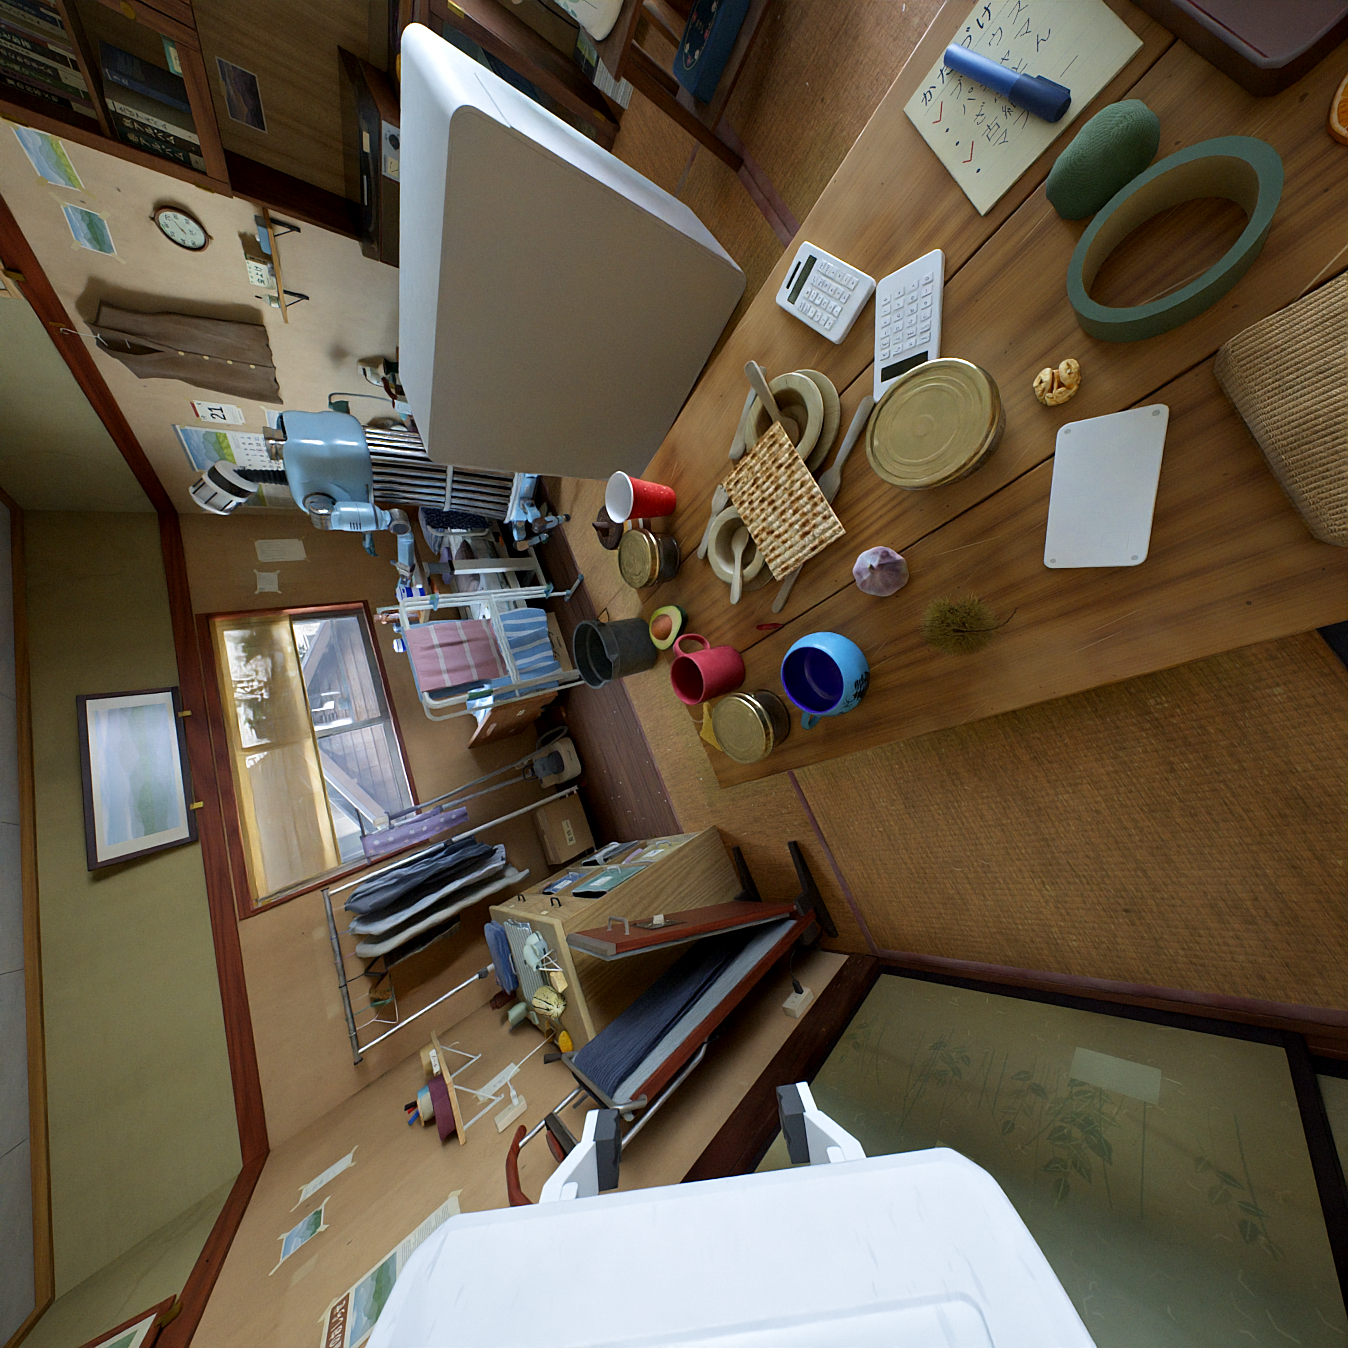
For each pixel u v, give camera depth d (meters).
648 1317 0.116
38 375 1.861
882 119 0.418
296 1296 1.096
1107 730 0.870
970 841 1.106
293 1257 1.227
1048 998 1.013
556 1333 0.115
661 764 2.163
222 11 1.284
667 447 0.734
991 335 0.384
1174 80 0.289
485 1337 0.116
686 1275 0.124
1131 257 0.316
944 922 1.194
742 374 0.592
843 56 1.021
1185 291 0.271
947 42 0.373
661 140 1.481
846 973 1.367
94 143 1.257
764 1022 1.330
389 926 1.984
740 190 1.285
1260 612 0.299
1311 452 0.254
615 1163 0.177
